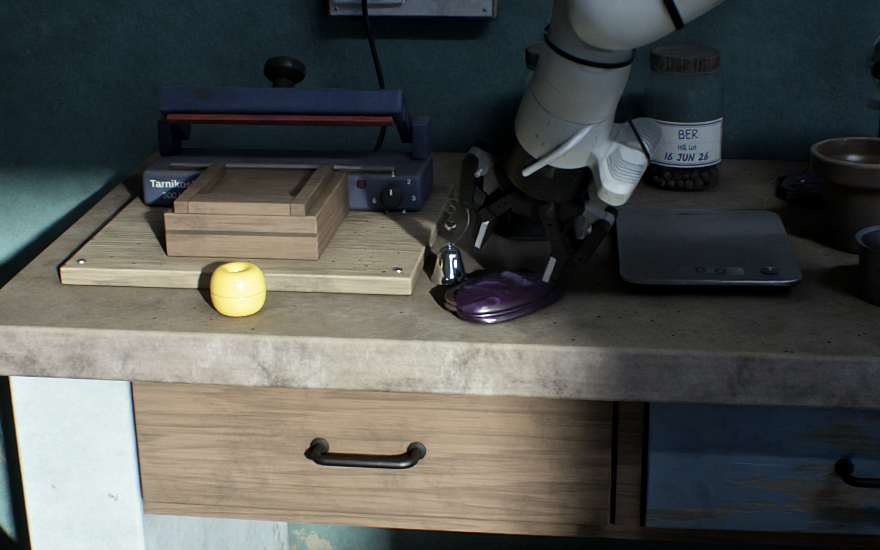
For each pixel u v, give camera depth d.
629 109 1.904
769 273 1.458
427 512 1.475
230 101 1.651
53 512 1.535
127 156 2.010
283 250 1.516
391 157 1.708
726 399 1.347
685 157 1.754
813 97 1.868
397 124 1.666
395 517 1.497
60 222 2.054
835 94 1.863
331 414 1.453
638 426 1.432
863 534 1.425
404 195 1.648
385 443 1.456
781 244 1.541
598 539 2.110
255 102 1.647
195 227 1.520
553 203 1.324
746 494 1.426
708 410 1.403
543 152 1.250
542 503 1.456
